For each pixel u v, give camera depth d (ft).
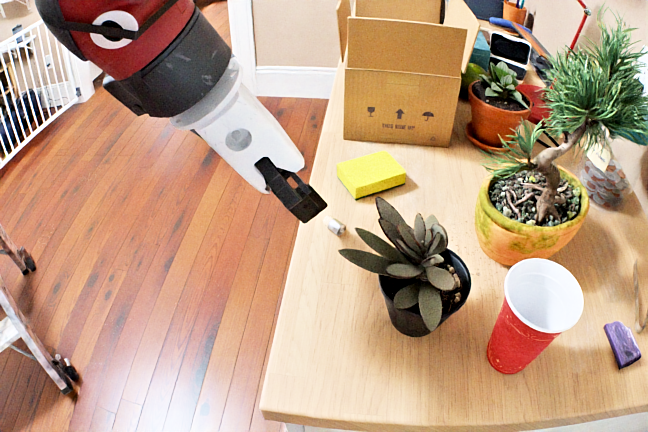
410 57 1.821
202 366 3.913
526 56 2.810
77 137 6.990
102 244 5.050
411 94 1.979
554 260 1.620
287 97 7.602
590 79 1.078
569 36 2.772
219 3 12.878
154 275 4.710
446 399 1.228
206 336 4.160
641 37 1.699
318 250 1.679
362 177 1.867
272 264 4.844
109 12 0.636
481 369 1.296
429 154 2.131
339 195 1.908
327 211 1.835
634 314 1.384
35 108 7.623
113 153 6.511
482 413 1.182
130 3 0.645
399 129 2.129
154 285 4.607
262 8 6.469
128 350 3.986
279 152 1.144
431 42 1.745
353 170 1.907
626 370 1.207
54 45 6.999
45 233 5.187
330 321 1.449
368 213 1.825
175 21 0.815
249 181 1.176
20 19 6.402
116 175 6.077
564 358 1.292
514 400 1.202
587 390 1.183
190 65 0.895
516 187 1.568
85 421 3.316
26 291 4.424
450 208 1.846
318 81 7.325
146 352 3.986
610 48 1.037
